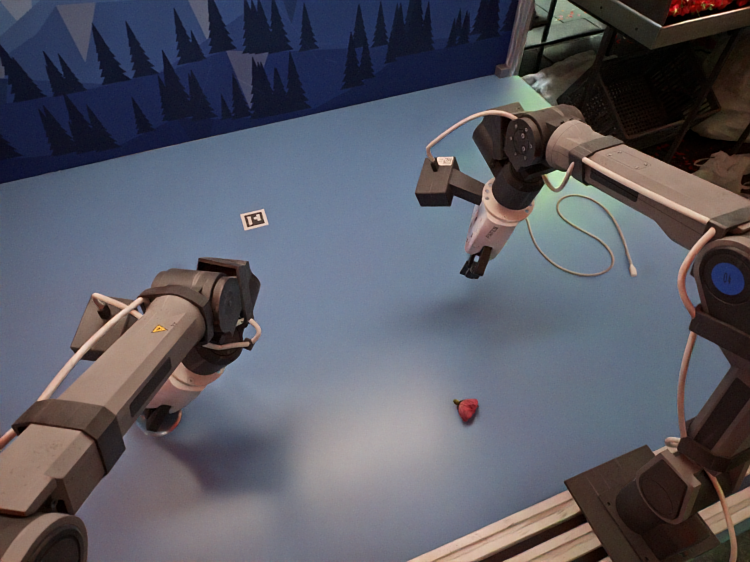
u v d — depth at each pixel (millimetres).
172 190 1103
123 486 708
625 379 807
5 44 936
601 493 658
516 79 1382
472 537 636
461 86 1361
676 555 611
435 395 792
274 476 715
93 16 954
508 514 681
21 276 952
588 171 510
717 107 2208
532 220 1036
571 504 665
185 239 1010
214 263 553
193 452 738
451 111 1287
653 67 2435
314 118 1272
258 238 1010
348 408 780
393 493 700
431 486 705
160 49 1040
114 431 333
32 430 311
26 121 1047
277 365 828
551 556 626
